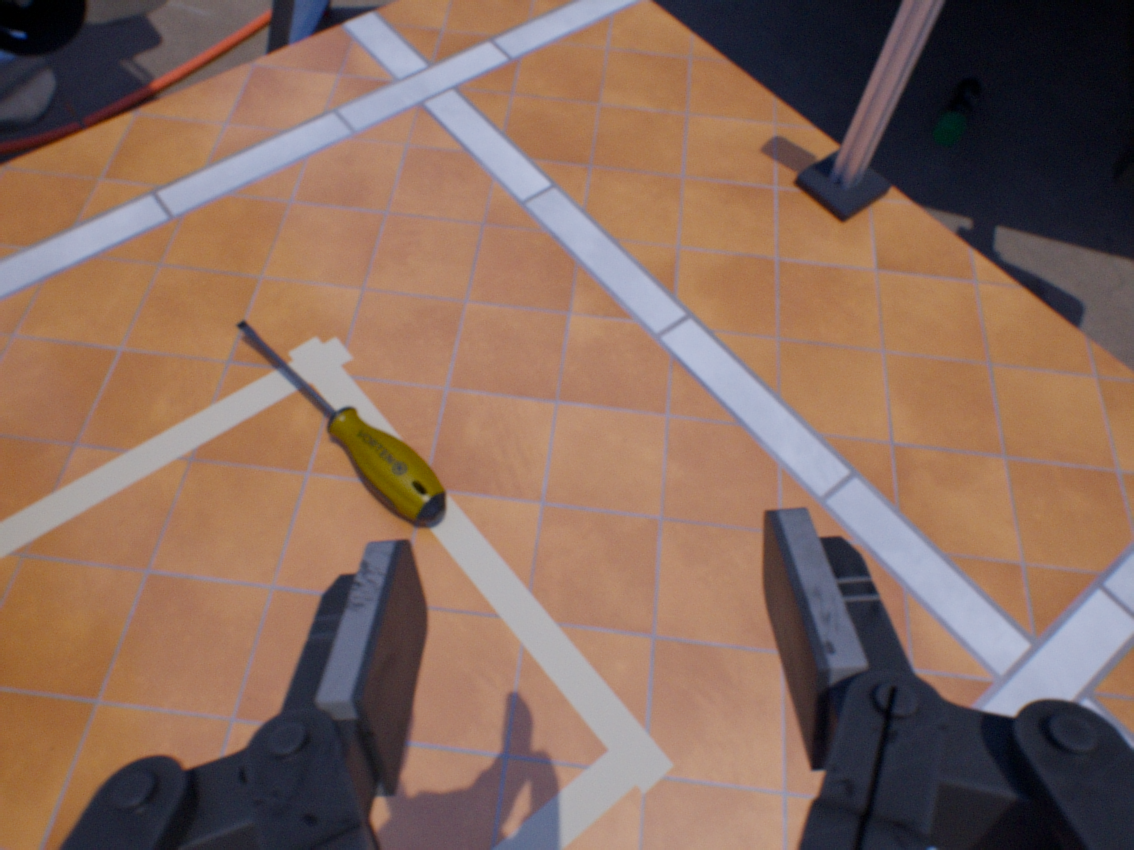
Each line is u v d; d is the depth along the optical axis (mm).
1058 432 623
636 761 497
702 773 495
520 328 652
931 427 621
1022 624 548
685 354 646
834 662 112
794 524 137
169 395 609
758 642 536
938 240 715
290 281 666
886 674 108
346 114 764
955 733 106
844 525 579
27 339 629
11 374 613
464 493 580
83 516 560
